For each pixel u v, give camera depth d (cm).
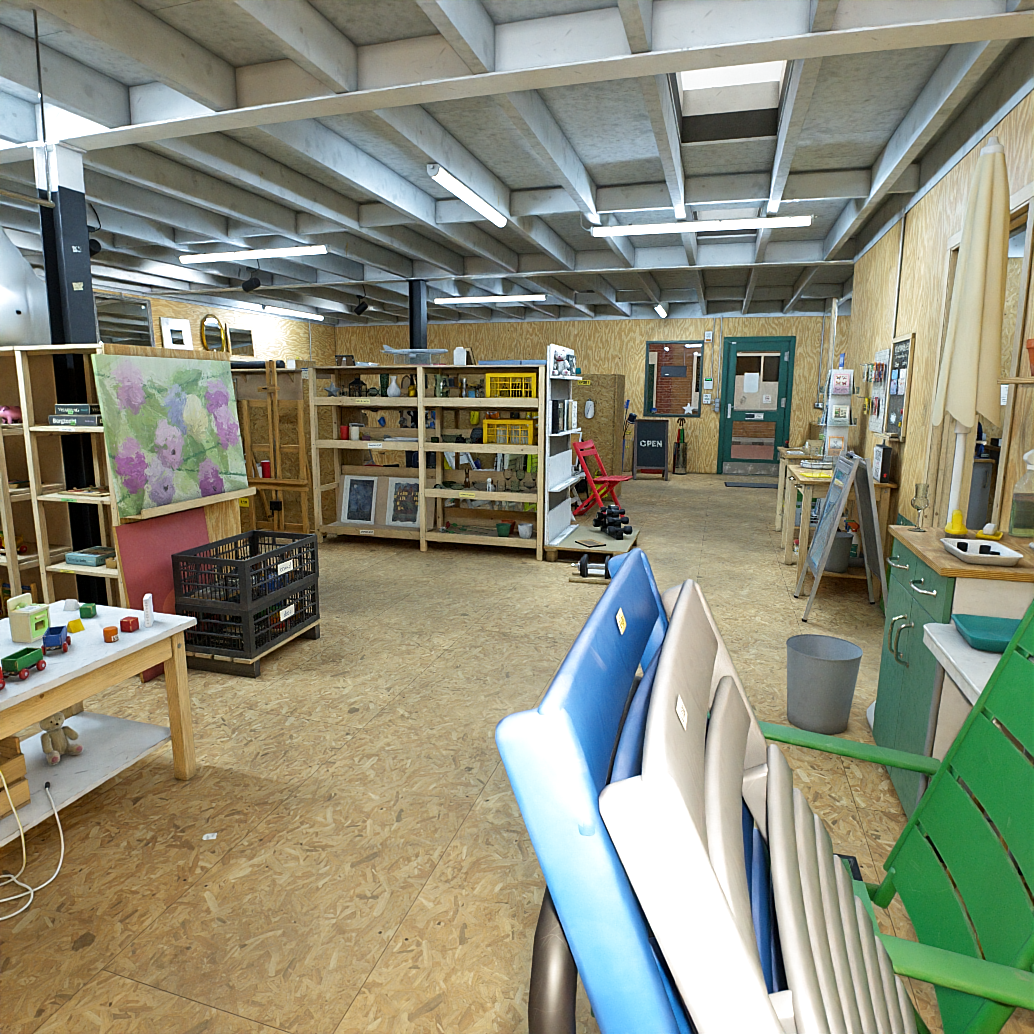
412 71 269.0
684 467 1104.8
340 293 926.8
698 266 644.1
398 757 247.4
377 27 258.6
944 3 215.0
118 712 279.1
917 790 190.8
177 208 491.8
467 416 858.4
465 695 298.5
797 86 262.5
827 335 1021.8
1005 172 223.6
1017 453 251.0
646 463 1021.7
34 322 344.1
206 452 340.8
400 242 576.0
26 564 334.7
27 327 338.5
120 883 181.3
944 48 267.6
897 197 453.9
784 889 50.4
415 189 464.7
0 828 178.1
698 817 39.8
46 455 359.0
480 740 260.0
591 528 598.9
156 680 310.6
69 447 350.0
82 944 160.5
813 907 55.1
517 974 154.4
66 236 326.3
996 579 174.0
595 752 40.9
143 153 388.8
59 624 218.7
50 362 347.5
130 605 302.2
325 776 234.6
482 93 268.9
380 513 603.6
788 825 59.9
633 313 1098.2
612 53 246.7
